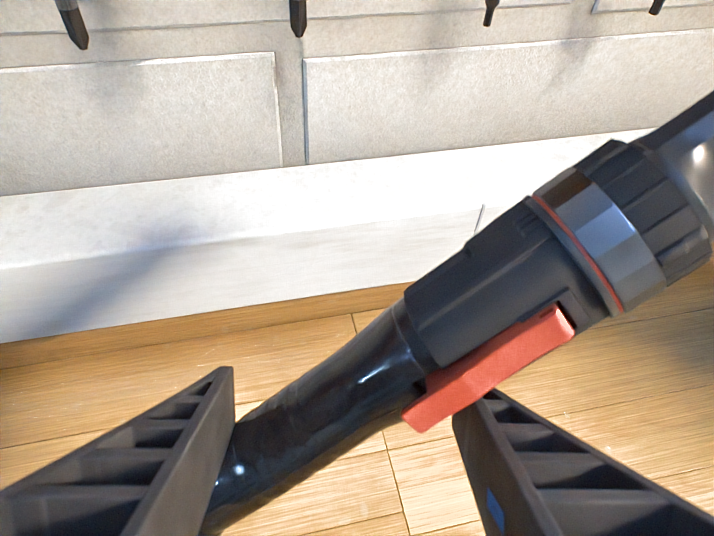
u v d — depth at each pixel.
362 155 0.300
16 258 0.241
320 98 0.266
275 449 0.144
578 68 0.288
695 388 0.358
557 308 0.118
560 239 0.117
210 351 0.358
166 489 0.099
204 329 0.360
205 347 0.360
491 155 0.306
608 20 0.271
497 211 0.286
